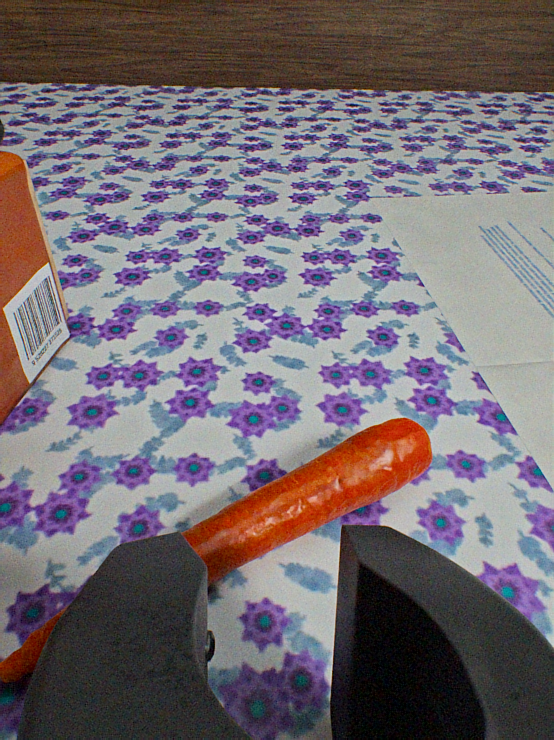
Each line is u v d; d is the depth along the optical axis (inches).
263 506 7.50
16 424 9.62
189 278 13.38
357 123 22.79
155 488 8.67
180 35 24.91
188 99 24.71
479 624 3.51
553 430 9.85
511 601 7.44
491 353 11.47
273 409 10.07
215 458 9.16
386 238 15.23
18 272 9.20
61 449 9.22
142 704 2.82
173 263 13.90
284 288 13.16
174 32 24.83
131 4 24.07
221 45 25.24
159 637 3.34
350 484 7.75
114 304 12.46
